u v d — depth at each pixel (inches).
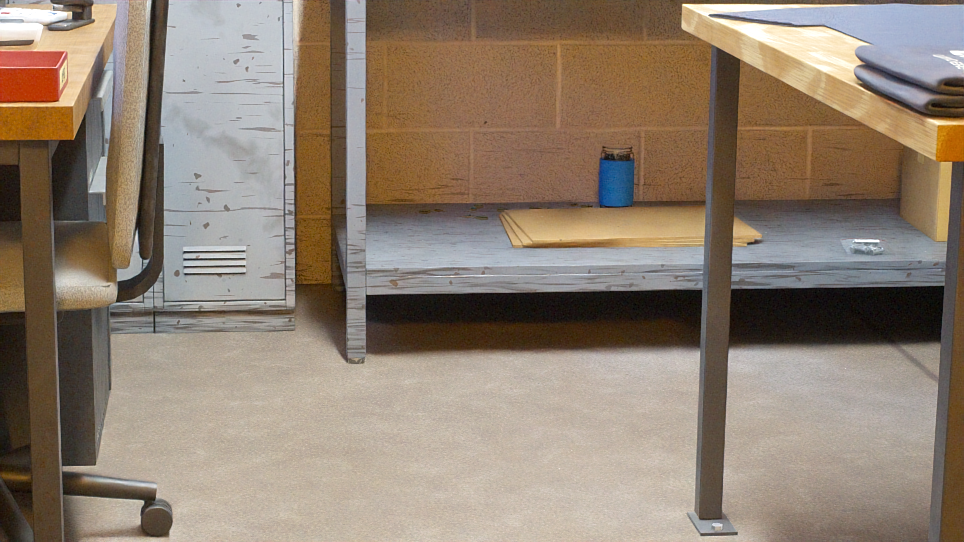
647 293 192.85
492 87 192.83
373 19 190.10
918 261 171.41
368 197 193.72
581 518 132.65
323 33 189.83
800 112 196.91
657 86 194.67
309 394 159.11
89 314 139.30
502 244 175.36
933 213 178.92
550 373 165.77
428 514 133.00
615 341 175.75
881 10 123.30
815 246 176.23
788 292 193.98
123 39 114.58
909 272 171.53
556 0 191.73
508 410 155.67
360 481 139.19
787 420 154.11
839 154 198.27
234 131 172.92
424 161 193.61
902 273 171.48
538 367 167.46
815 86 98.51
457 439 148.52
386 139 192.72
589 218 182.42
